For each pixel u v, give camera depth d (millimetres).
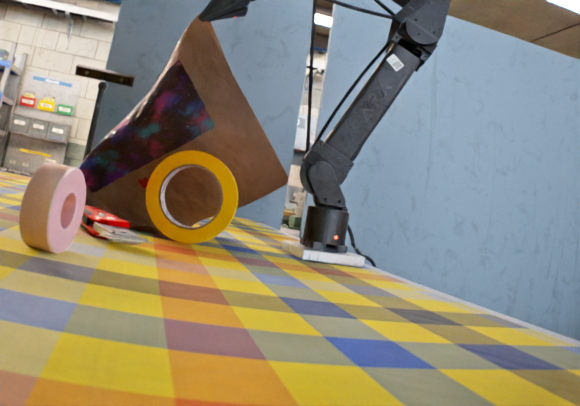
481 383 194
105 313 219
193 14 1690
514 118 1911
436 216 1765
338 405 156
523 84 1949
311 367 194
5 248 309
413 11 638
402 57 649
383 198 1731
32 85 4233
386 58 653
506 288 1785
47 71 4292
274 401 152
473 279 1759
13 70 3976
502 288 1781
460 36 1912
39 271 270
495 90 1910
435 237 1751
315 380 178
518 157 1887
